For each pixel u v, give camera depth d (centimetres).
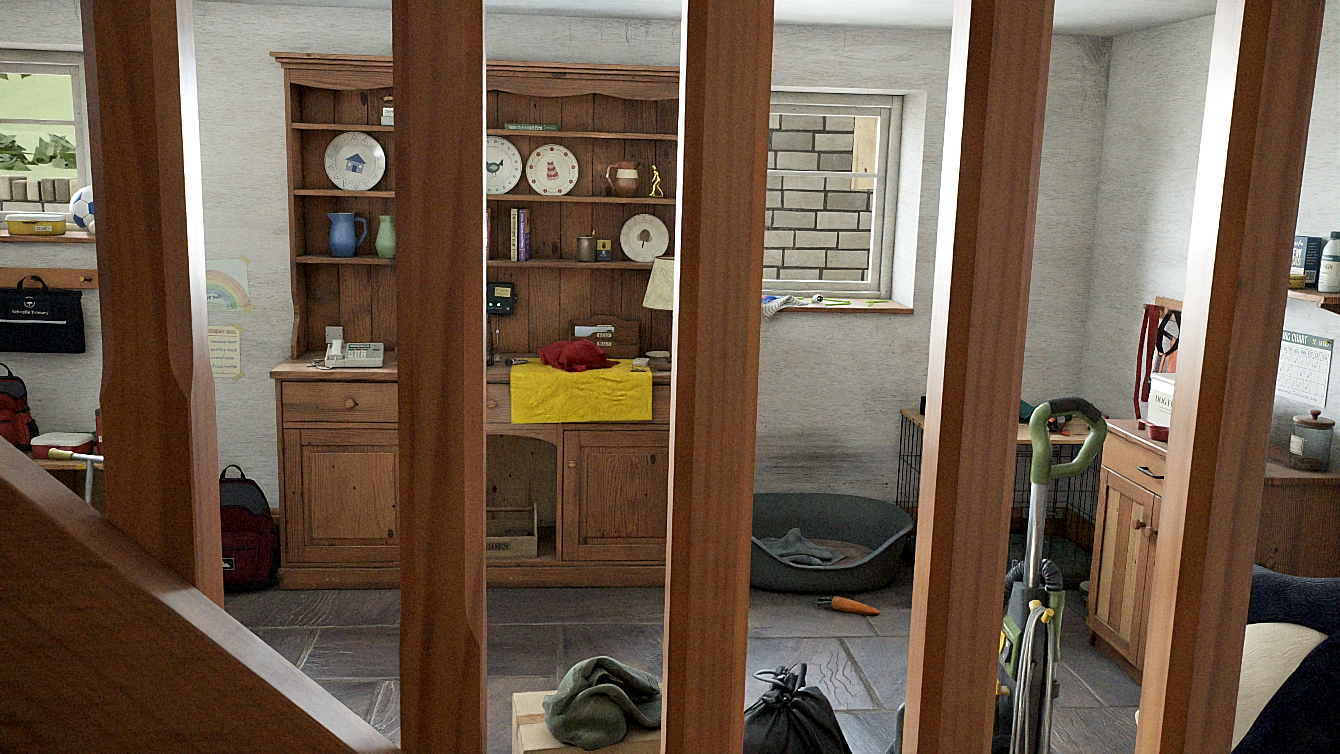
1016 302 56.2
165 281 52.5
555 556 452.7
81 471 468.6
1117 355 470.8
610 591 445.9
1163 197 436.8
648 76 441.5
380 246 447.7
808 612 430.4
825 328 489.0
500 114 457.4
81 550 51.1
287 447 429.5
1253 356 57.9
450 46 51.7
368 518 437.5
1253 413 58.4
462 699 57.4
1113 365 474.0
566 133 443.7
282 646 388.6
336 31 449.7
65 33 441.2
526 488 486.4
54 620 51.6
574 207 466.6
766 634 409.1
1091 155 485.7
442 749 57.8
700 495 56.6
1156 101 442.8
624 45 460.4
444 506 55.5
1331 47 344.1
